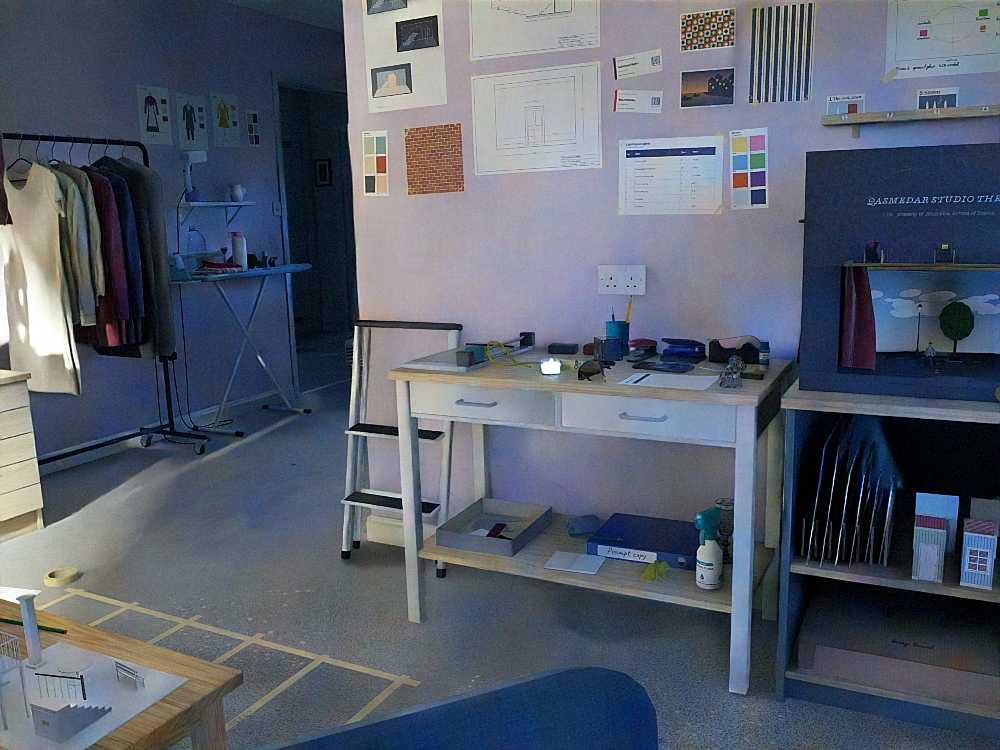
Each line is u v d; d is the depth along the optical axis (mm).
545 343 2679
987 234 1712
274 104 5302
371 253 2918
